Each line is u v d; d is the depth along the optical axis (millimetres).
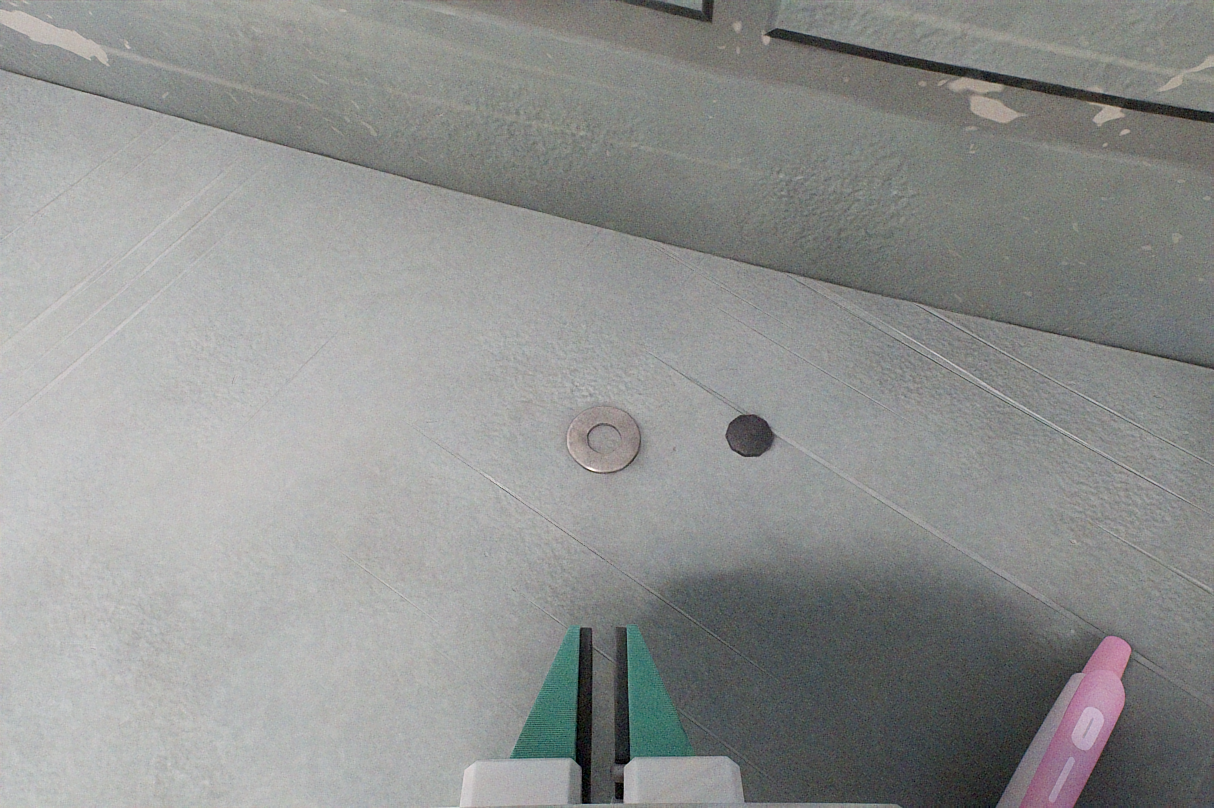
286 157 242
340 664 188
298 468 206
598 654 190
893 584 199
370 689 186
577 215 239
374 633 191
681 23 182
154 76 239
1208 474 212
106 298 222
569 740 136
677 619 194
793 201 214
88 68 243
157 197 235
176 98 243
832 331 225
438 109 220
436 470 206
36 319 219
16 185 234
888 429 214
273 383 214
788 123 196
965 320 228
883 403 217
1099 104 175
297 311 223
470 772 128
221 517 200
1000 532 205
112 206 233
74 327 219
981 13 165
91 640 189
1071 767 173
